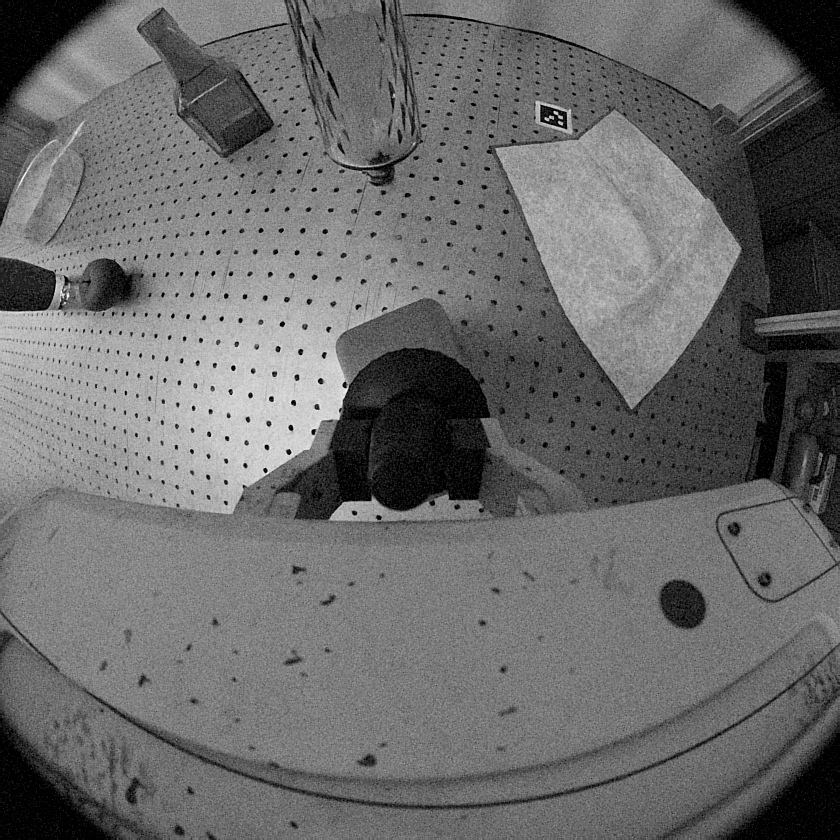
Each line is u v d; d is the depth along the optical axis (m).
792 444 0.581
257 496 0.064
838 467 0.514
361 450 0.082
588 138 0.278
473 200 0.297
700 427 0.320
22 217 0.248
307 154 0.290
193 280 0.309
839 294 0.399
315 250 0.305
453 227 0.301
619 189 0.287
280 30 0.253
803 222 0.453
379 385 0.110
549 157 0.284
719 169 0.272
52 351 0.320
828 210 0.328
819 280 0.414
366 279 0.309
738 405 0.316
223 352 0.319
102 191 0.288
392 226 0.302
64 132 0.257
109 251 0.302
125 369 0.322
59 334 0.317
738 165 0.267
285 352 0.318
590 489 0.331
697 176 0.278
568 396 0.319
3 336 0.316
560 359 0.315
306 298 0.312
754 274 0.292
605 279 0.302
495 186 0.294
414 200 0.298
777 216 0.518
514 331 0.320
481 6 0.221
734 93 0.187
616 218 0.284
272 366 0.320
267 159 0.290
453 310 0.311
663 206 0.287
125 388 0.325
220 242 0.304
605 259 0.299
